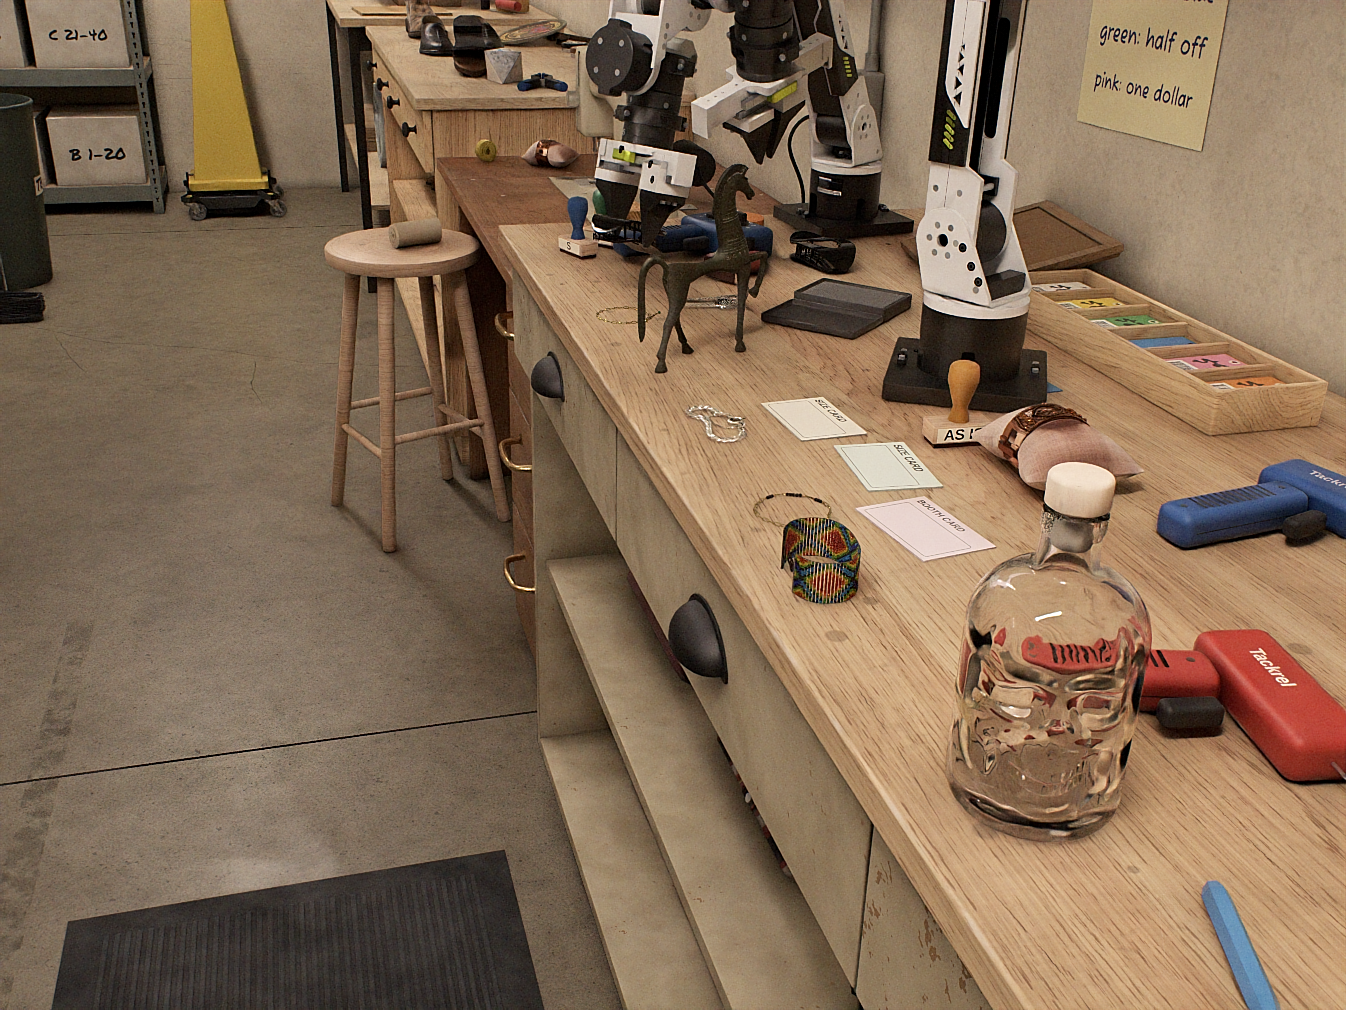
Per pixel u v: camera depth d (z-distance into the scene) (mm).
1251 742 723
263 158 6047
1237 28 1323
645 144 1411
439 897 1884
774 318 1389
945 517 969
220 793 2097
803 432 1114
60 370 3839
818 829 815
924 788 678
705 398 1187
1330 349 1242
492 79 3147
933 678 773
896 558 911
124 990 1717
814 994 1200
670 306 1234
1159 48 1439
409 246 2764
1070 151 1619
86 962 1763
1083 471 604
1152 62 1452
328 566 2792
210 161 5491
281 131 6020
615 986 1750
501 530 2965
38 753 2183
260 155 6038
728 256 1260
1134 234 1512
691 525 975
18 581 2704
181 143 5930
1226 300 1373
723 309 1433
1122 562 914
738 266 1269
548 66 3430
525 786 2130
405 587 2717
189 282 4692
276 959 1772
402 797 2097
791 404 1174
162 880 1915
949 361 1188
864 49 2158
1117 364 1246
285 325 4275
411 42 3839
